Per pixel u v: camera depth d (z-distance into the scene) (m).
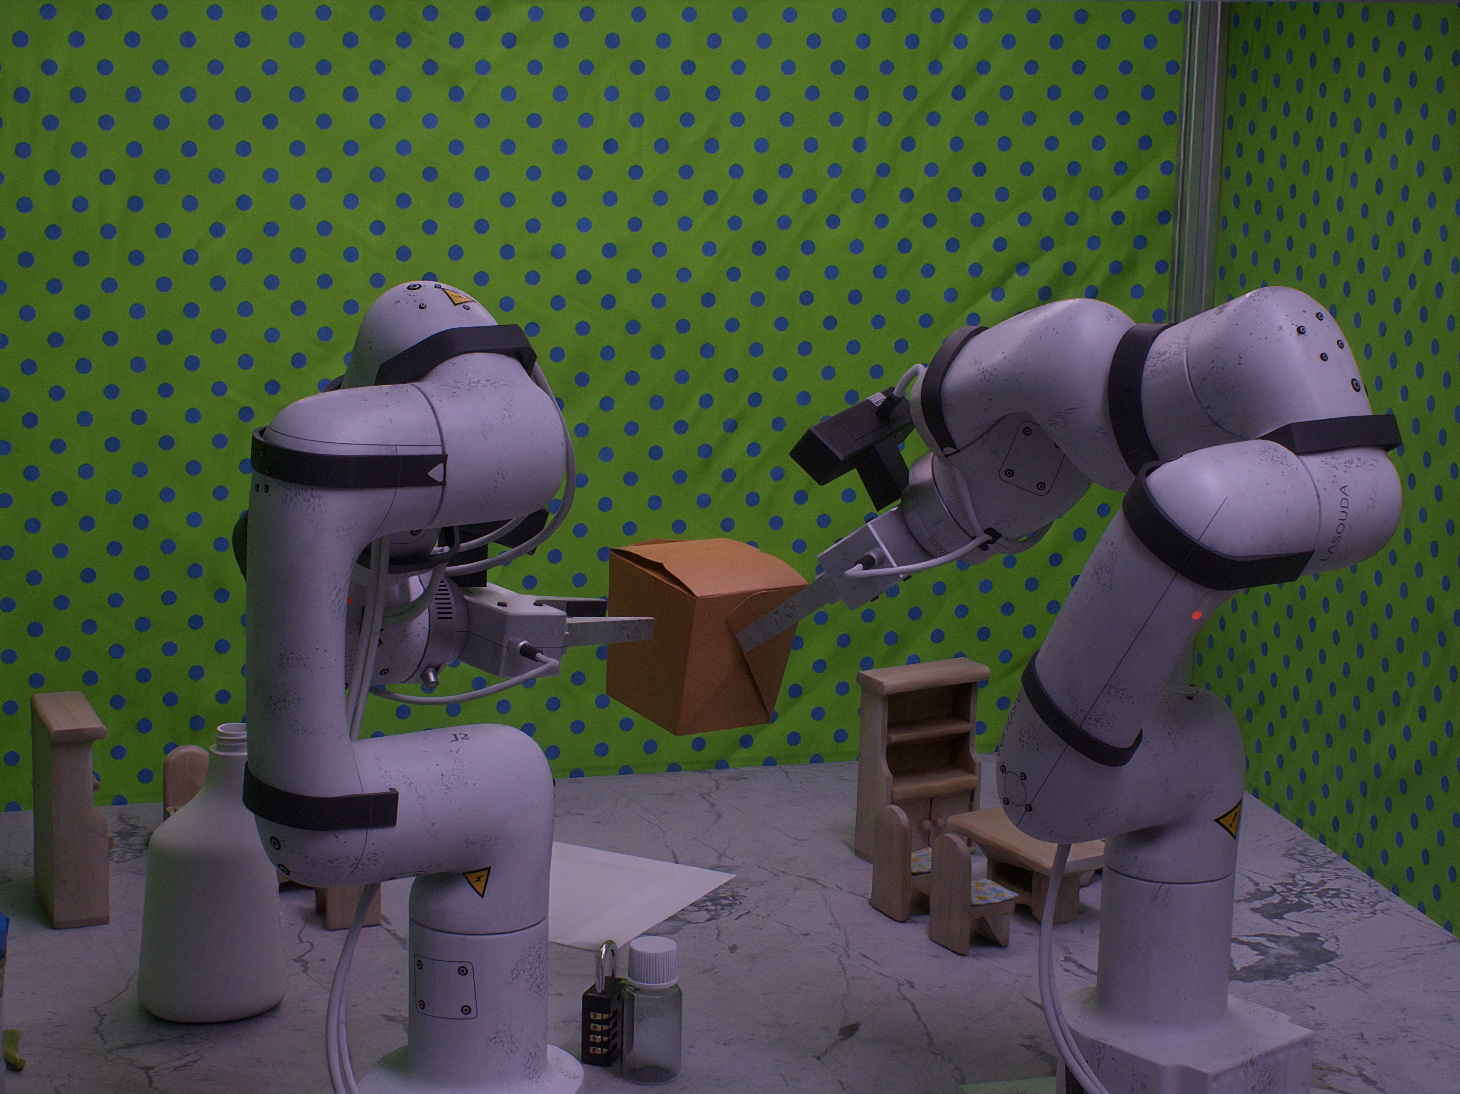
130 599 2.625
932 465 2.049
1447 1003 2.288
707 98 2.662
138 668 2.639
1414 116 2.436
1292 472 1.793
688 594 2.113
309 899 2.446
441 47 2.594
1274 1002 2.282
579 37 2.622
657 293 2.688
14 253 2.539
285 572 1.731
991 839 2.438
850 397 2.754
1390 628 2.505
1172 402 1.884
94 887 2.372
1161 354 1.893
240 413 2.616
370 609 1.842
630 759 2.773
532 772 1.837
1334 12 2.555
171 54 2.538
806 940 2.384
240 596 2.649
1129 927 1.965
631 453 2.712
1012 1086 2.089
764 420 2.738
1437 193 2.406
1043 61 2.734
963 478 2.021
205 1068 2.121
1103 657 1.815
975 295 2.764
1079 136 2.758
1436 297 2.414
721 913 2.437
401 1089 1.868
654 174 2.665
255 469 1.741
